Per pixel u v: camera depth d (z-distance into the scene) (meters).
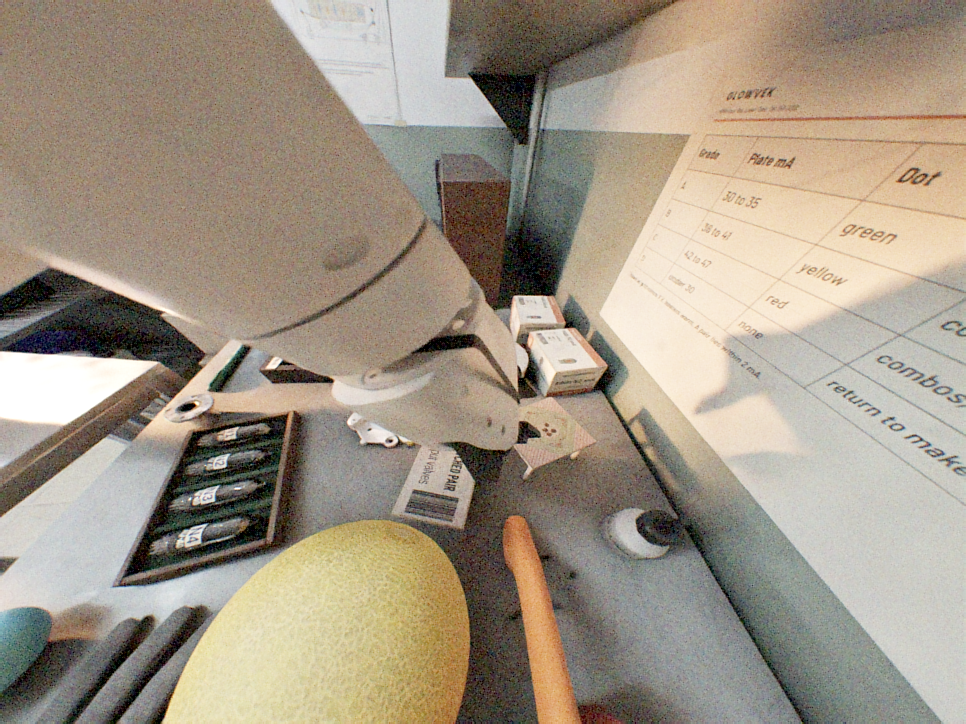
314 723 0.110
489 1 0.265
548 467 0.326
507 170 0.933
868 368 0.152
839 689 0.175
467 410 0.111
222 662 0.125
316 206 0.052
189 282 0.052
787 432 0.191
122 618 0.221
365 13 0.651
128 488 0.298
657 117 0.292
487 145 0.874
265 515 0.274
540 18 0.303
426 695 0.128
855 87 0.150
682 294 0.271
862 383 0.154
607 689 0.197
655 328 0.309
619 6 0.269
